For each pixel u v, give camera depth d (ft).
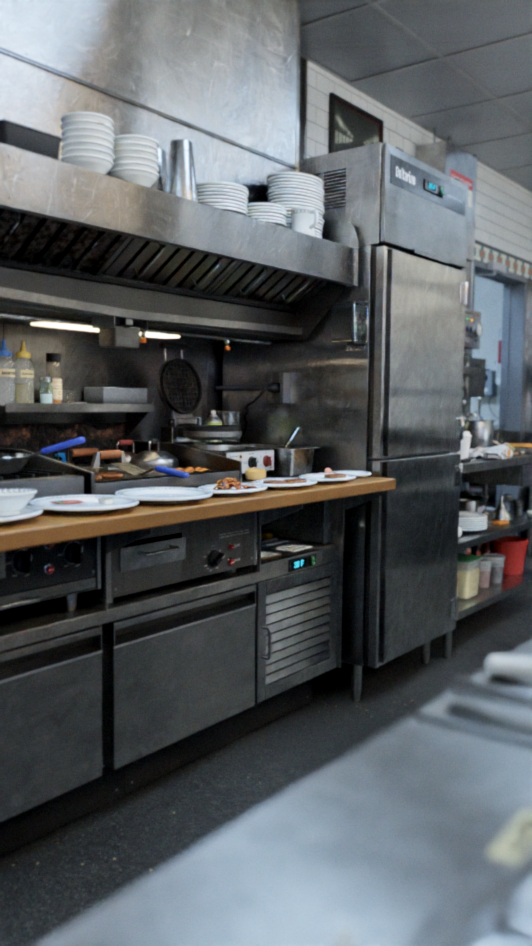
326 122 12.876
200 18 8.453
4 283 6.910
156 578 7.408
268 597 8.869
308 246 8.815
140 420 9.410
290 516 10.224
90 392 8.900
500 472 13.996
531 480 14.099
